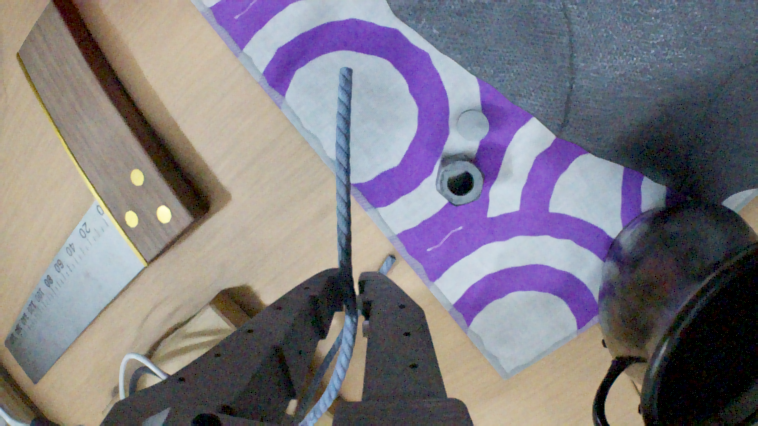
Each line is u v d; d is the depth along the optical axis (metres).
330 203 0.198
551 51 0.165
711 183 0.174
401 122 0.183
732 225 0.129
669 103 0.165
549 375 0.219
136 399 0.067
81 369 0.251
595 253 0.194
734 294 0.166
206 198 0.202
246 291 0.216
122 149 0.179
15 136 0.199
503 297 0.204
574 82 0.168
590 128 0.174
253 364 0.083
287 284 0.213
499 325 0.209
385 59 0.175
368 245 0.203
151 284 0.220
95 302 0.221
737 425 0.123
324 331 0.111
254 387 0.079
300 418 0.168
